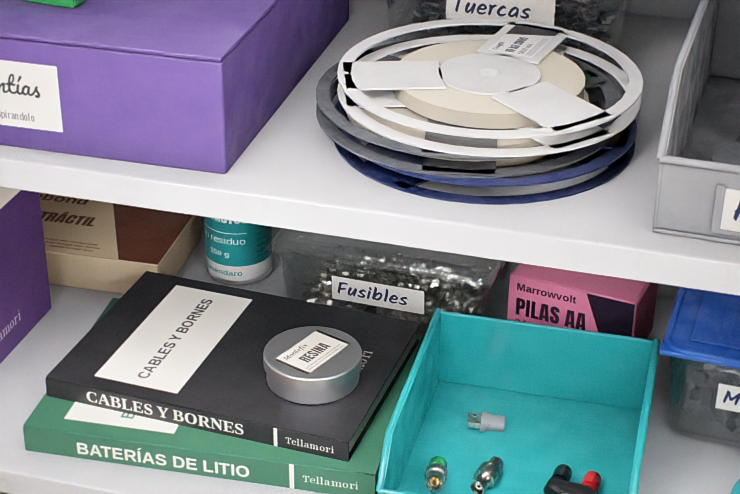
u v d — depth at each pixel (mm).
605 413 1036
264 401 988
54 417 996
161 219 1217
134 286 1114
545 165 832
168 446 971
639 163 865
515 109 842
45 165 856
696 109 912
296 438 962
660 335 1129
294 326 1068
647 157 872
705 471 985
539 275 1093
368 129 857
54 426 987
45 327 1131
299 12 942
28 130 868
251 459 961
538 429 1019
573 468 982
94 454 986
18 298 1100
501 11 971
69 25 853
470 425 1015
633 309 1063
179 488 965
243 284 1188
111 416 997
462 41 934
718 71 968
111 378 1009
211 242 1175
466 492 959
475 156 816
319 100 879
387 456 916
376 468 951
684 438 1017
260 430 968
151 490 963
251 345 1046
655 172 855
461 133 813
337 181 842
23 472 978
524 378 1049
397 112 869
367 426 989
